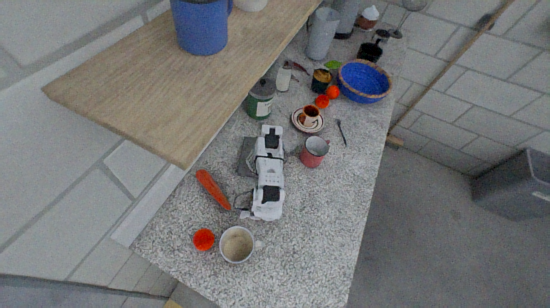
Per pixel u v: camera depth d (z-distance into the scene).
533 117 1.514
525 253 1.713
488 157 1.831
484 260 1.652
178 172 0.726
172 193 0.742
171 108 0.310
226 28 0.367
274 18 0.457
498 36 1.309
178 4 0.312
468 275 1.586
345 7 1.198
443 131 1.838
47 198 0.387
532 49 1.292
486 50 1.371
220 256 0.659
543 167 1.677
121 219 0.597
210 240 0.640
